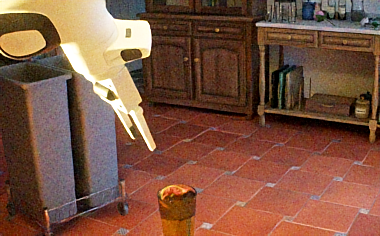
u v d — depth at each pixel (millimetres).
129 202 3162
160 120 4639
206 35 4497
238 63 4421
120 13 6153
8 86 2542
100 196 2864
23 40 724
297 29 3972
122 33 794
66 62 3052
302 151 3844
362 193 3153
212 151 3910
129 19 6295
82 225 2901
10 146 2740
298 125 4396
